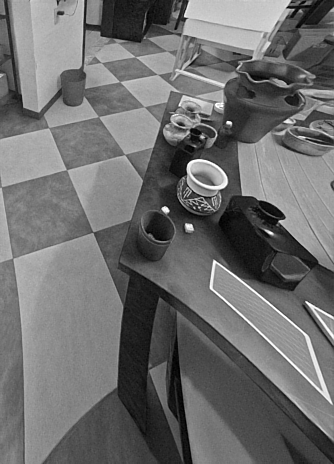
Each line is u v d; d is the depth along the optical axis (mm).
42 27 1907
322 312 592
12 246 1373
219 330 552
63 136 2040
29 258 1322
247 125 867
